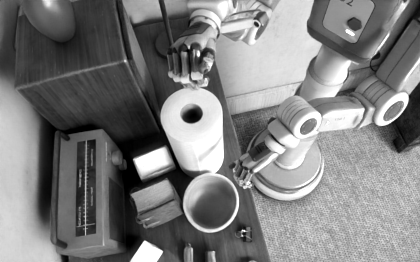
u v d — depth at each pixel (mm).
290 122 527
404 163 1630
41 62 561
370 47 662
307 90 945
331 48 739
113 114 696
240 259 701
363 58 697
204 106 608
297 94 1034
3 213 540
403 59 556
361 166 1627
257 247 711
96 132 677
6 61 652
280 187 1447
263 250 708
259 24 390
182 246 715
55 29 529
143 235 727
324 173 1614
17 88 540
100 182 628
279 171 1464
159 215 665
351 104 576
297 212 1531
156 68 934
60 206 608
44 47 576
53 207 560
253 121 1752
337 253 1447
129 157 811
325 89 886
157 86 906
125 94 645
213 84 906
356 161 1640
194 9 400
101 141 667
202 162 681
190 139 578
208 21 387
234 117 1765
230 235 723
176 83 909
